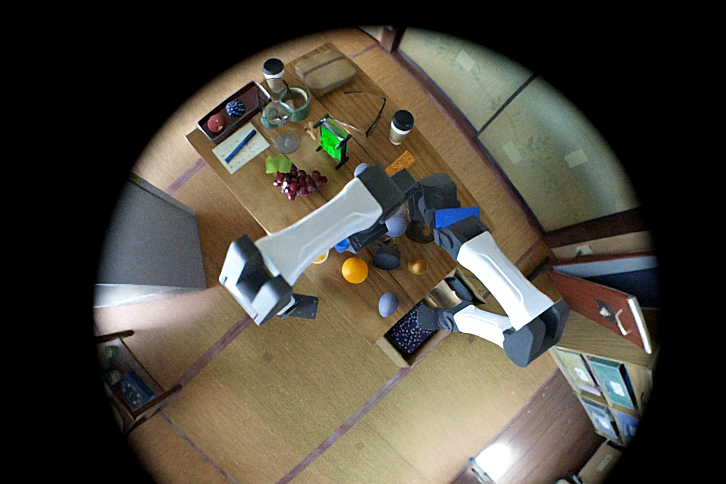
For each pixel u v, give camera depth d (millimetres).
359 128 746
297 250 316
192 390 1344
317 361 1459
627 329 1022
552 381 1753
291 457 1463
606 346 1252
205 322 1340
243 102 676
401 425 1569
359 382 1508
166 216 1000
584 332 1456
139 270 795
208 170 1290
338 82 696
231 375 1379
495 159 1529
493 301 1627
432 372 1583
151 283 858
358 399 1512
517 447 1737
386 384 1535
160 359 1303
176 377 1325
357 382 1506
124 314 1249
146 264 839
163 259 954
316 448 1485
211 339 1350
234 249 289
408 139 774
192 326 1328
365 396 1519
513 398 1701
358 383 1507
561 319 391
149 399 1117
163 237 967
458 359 1609
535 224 1653
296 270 315
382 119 756
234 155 682
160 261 931
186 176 1269
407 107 1460
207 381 1357
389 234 735
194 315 1327
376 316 790
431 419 1602
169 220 1022
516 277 418
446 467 1644
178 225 1097
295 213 731
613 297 987
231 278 328
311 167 730
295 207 730
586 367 1540
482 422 1670
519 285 412
